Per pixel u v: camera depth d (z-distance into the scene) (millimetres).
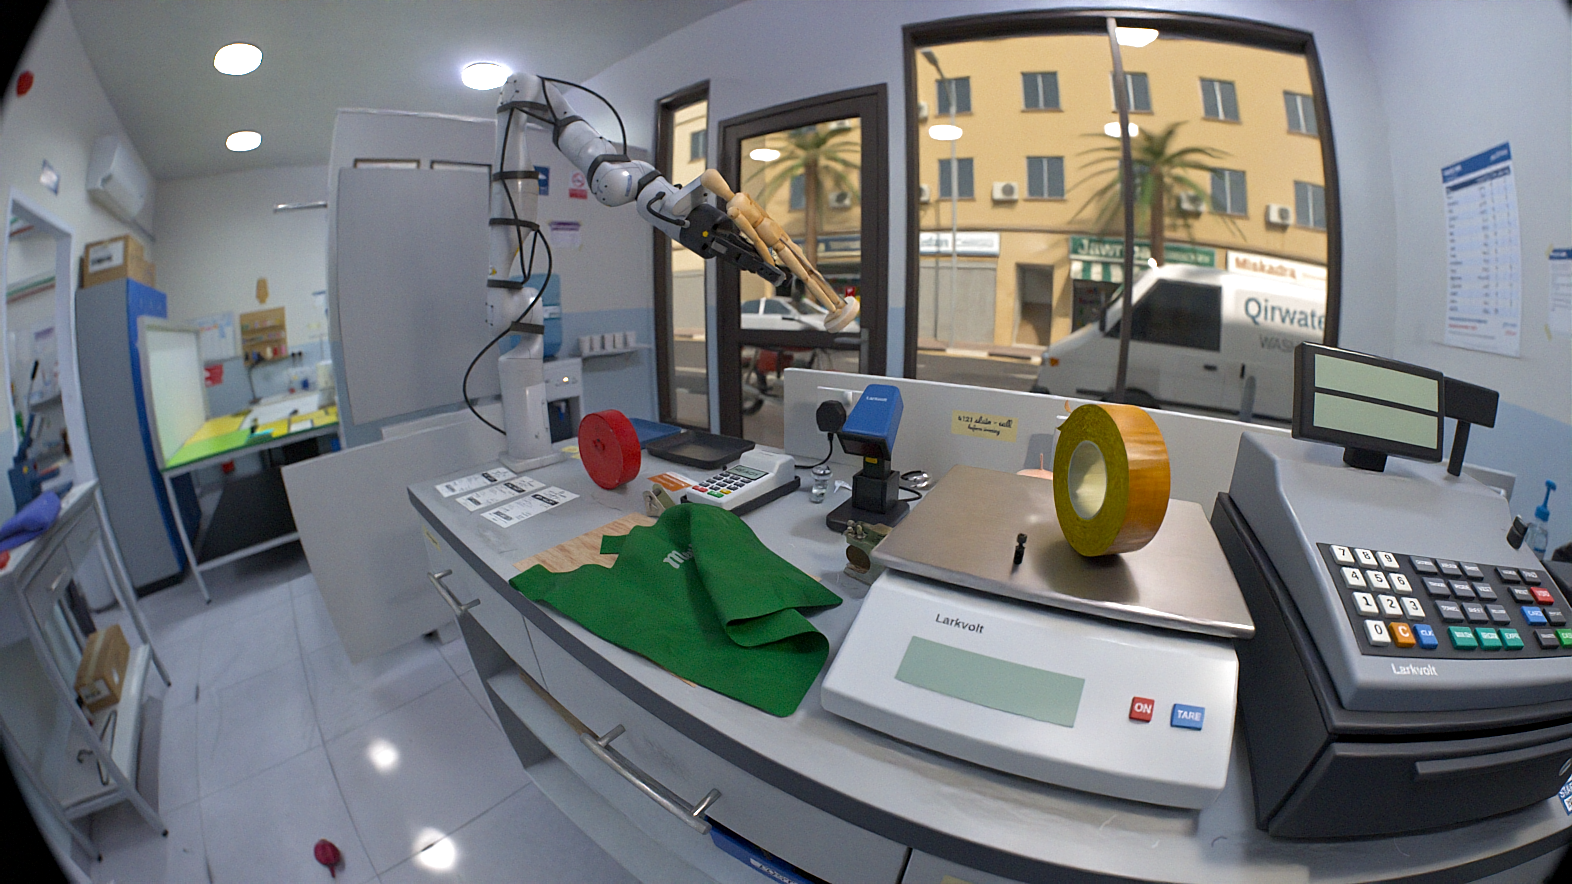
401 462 1310
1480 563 127
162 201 1335
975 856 219
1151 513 306
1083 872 181
